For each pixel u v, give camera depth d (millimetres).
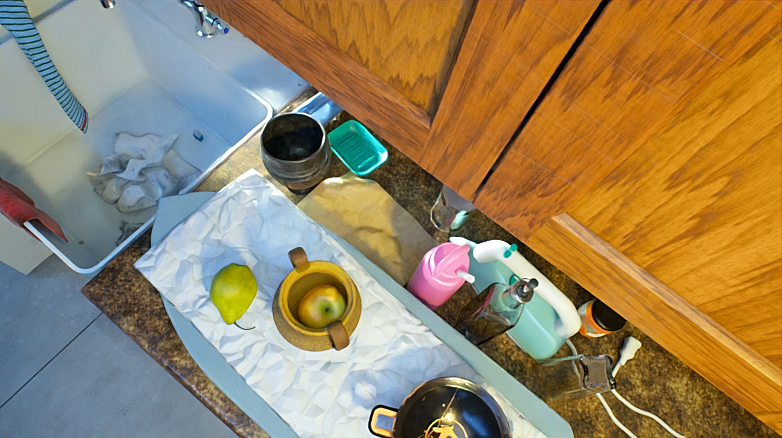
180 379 802
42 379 1567
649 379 916
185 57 1175
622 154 297
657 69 243
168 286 749
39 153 1289
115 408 1565
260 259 787
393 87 408
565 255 410
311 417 704
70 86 1251
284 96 1107
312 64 445
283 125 889
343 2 370
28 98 1176
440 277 747
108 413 1557
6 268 1688
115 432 1538
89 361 1609
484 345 898
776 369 355
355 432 704
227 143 1383
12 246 1522
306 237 813
